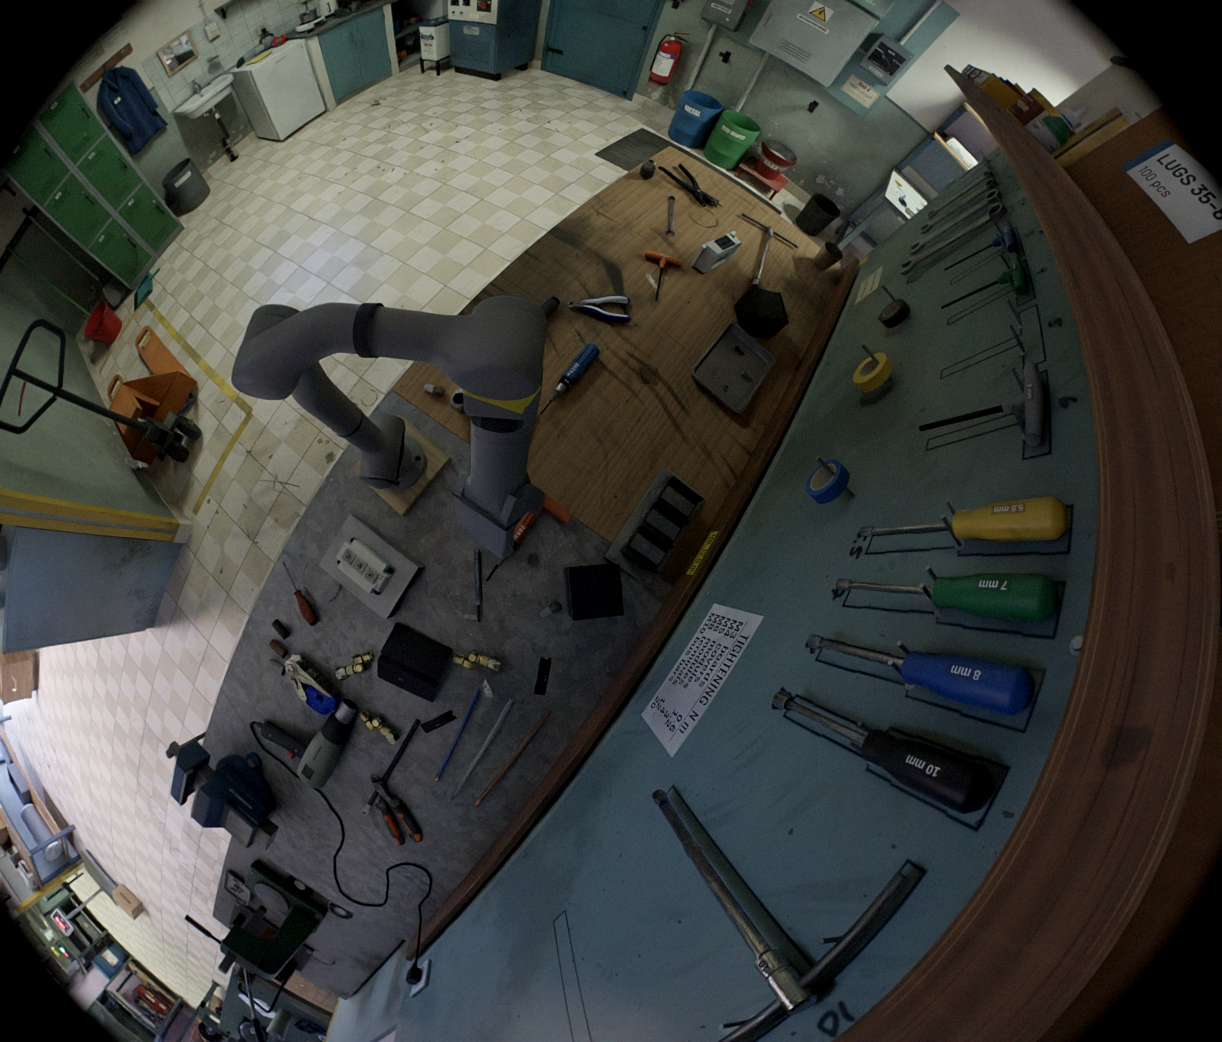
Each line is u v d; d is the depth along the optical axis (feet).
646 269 2.805
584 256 2.718
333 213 5.078
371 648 2.251
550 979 0.883
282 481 4.761
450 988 1.167
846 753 0.801
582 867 1.360
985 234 1.113
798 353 3.010
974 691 0.520
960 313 1.199
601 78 6.098
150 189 2.500
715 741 1.306
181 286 4.296
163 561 3.896
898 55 2.181
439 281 5.404
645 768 1.562
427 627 2.334
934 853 0.421
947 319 1.287
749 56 4.095
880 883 0.469
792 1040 0.275
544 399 2.576
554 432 2.573
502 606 2.433
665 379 2.747
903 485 1.179
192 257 4.339
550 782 2.225
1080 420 0.514
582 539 2.555
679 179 2.907
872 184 5.521
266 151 4.698
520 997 0.867
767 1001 0.404
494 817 2.293
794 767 0.920
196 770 1.532
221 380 4.561
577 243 2.718
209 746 1.867
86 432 2.634
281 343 0.723
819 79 3.663
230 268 4.592
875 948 0.355
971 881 0.311
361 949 2.118
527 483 1.581
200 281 4.421
